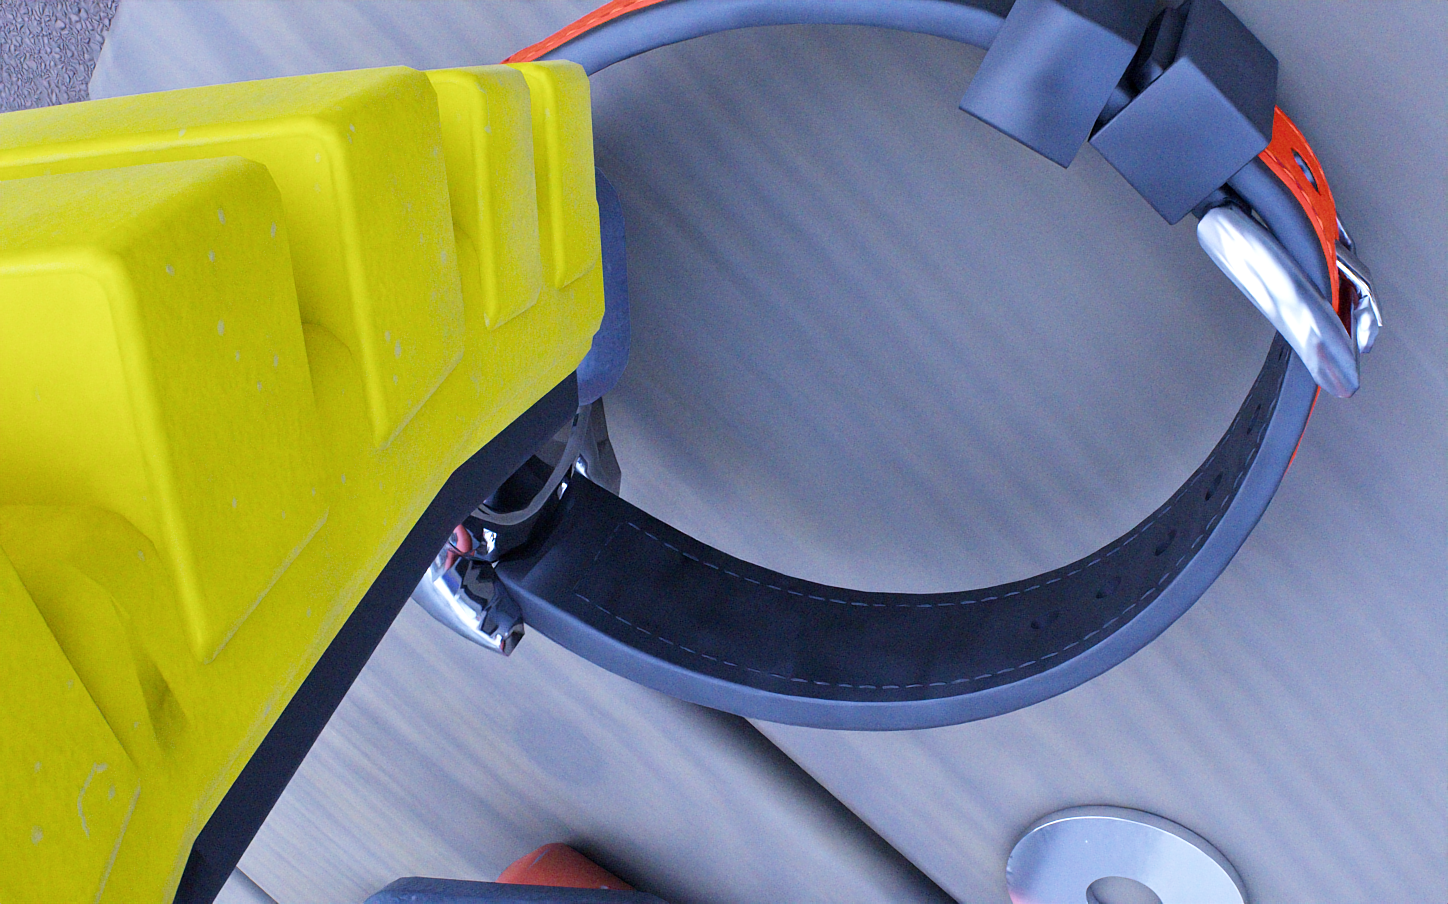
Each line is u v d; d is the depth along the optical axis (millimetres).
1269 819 172
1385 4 115
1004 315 149
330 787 263
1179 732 170
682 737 210
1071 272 143
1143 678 168
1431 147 120
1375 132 122
